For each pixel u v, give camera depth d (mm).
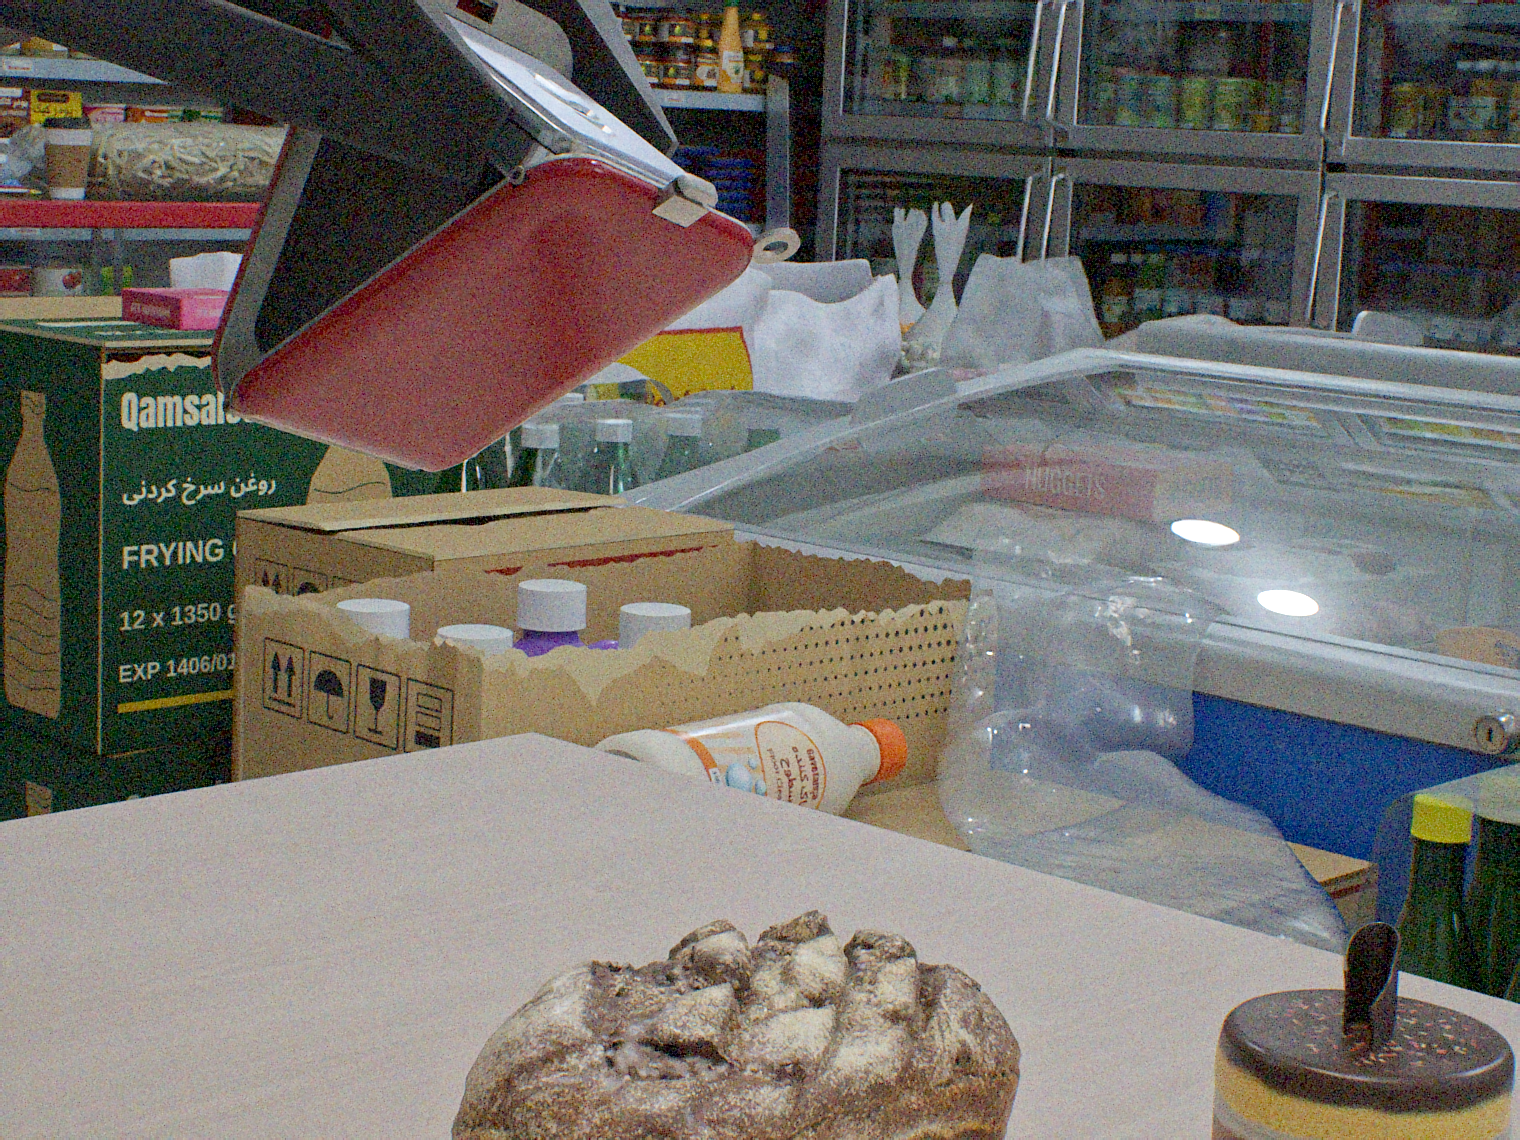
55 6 312
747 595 2158
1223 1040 822
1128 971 1126
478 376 333
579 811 1341
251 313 330
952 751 1972
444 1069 976
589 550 2065
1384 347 2595
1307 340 2652
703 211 315
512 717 1680
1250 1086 804
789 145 6398
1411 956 1460
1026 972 1118
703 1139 710
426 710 1699
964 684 1971
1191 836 1830
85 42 312
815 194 6656
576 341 332
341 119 313
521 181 303
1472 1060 801
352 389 328
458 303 317
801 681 1852
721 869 1250
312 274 340
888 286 4670
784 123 6397
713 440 4036
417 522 2138
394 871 1223
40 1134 899
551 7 359
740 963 761
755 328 4446
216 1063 972
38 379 2240
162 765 2258
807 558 2114
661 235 316
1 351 2279
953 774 1976
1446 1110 784
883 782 1922
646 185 311
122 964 1076
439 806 1338
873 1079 749
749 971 765
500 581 1982
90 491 2197
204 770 2288
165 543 2229
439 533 2051
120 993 1042
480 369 331
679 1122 709
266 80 312
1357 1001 829
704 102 6340
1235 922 1672
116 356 2230
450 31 312
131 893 1171
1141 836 1824
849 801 1779
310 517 2086
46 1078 950
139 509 2208
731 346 4040
